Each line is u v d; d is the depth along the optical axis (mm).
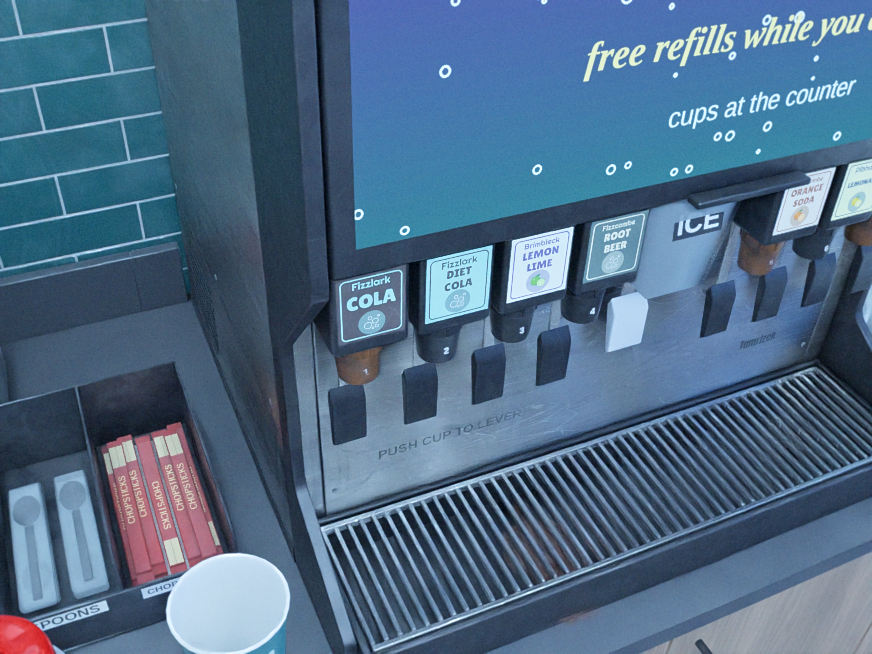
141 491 1075
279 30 552
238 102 719
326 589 893
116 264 1329
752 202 868
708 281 1054
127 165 1273
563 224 707
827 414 1171
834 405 1177
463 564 1034
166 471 1100
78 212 1283
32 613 974
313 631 974
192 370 1294
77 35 1143
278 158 635
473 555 1044
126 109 1226
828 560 1068
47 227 1277
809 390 1264
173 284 1389
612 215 724
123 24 1159
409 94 583
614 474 1147
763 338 1169
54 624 911
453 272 721
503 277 751
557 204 691
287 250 679
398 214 635
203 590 850
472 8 566
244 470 1151
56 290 1313
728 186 758
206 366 1302
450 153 623
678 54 654
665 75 661
